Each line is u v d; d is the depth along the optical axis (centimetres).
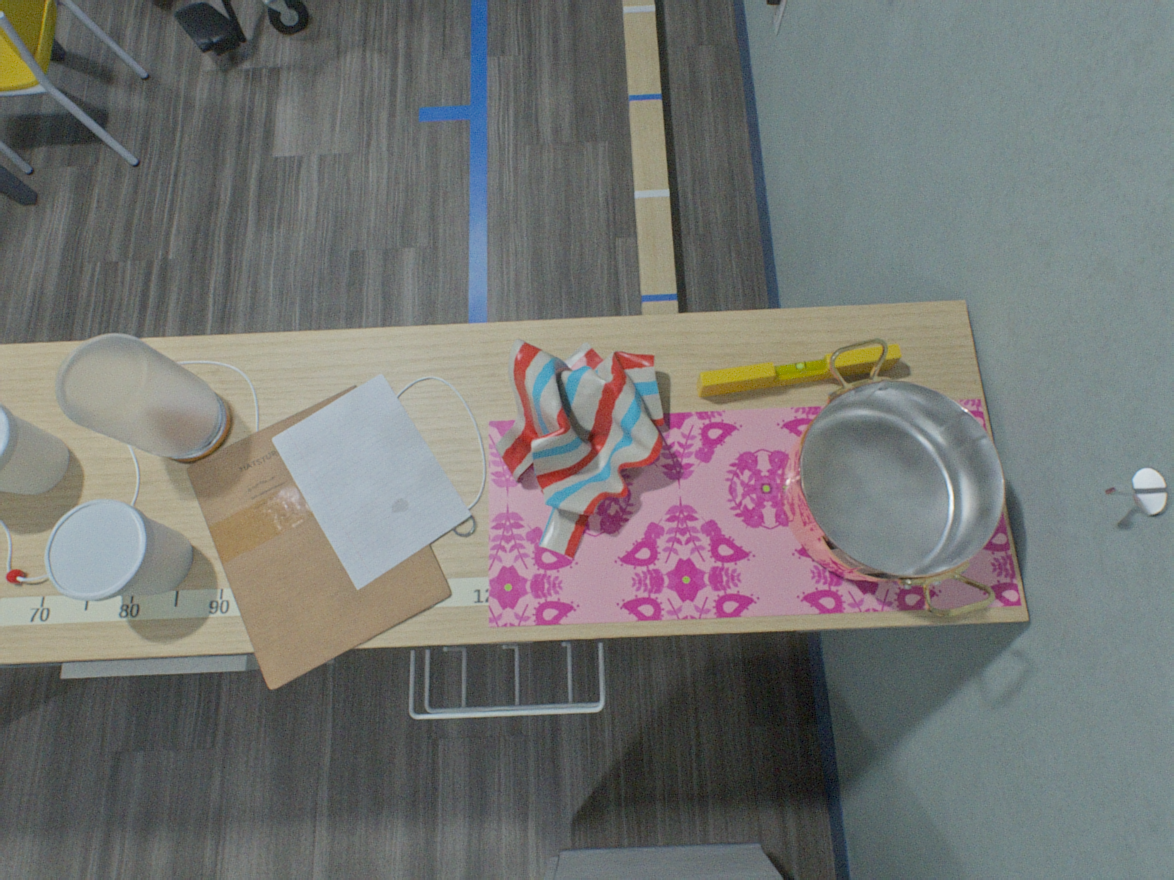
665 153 187.8
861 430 81.6
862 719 131.2
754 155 195.3
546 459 77.0
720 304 187.3
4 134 207.6
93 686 165.2
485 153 201.8
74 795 159.0
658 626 76.6
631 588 77.7
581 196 197.3
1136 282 60.2
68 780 159.9
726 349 85.1
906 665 110.5
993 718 85.9
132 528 70.5
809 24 144.2
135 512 70.8
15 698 164.9
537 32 212.8
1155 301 58.3
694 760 157.7
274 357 86.3
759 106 188.9
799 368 80.5
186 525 81.0
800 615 76.6
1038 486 74.9
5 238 198.2
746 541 78.7
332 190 199.8
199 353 86.7
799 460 71.0
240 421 84.2
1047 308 72.2
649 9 200.2
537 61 210.0
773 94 174.2
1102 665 66.5
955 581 77.0
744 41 201.5
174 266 194.5
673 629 76.5
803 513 71.5
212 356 86.5
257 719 162.3
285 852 154.8
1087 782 69.4
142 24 217.3
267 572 78.7
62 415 85.0
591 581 78.0
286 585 78.3
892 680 116.3
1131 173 60.3
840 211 130.8
